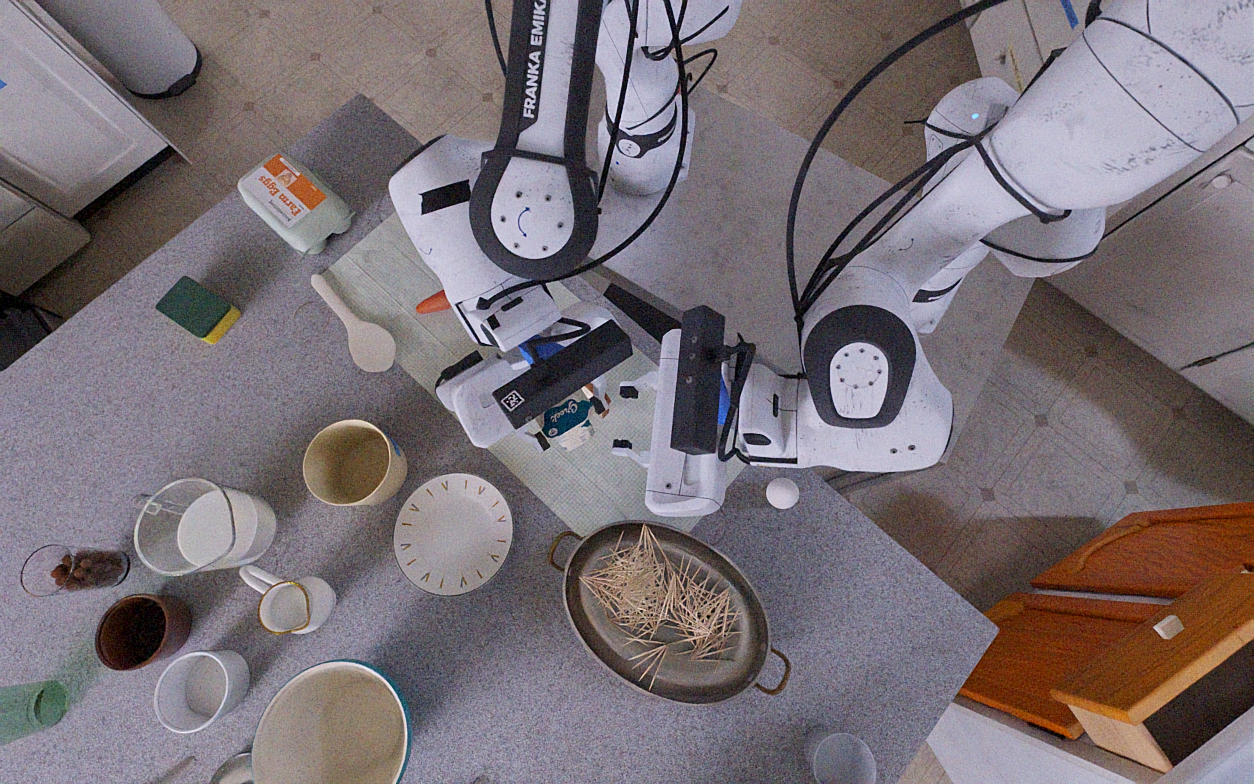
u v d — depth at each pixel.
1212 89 0.335
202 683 0.746
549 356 0.510
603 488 0.824
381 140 0.989
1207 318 1.544
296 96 2.130
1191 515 1.400
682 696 0.729
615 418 0.853
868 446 0.523
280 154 0.898
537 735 0.737
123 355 0.878
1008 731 1.081
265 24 2.225
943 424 0.504
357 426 0.786
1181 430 1.789
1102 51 0.359
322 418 0.852
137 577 0.788
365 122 1.000
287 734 0.693
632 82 0.841
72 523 0.808
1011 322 1.004
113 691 0.749
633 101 0.876
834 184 1.081
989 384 1.828
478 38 2.210
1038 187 0.420
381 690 0.742
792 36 2.218
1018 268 0.672
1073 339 1.872
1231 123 0.351
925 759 1.534
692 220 1.058
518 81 0.409
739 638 0.769
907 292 0.561
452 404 0.596
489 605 0.780
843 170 1.090
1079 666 1.105
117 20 1.857
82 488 0.822
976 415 1.800
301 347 0.883
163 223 1.979
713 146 1.104
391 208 0.952
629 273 1.028
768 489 0.797
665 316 1.618
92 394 0.861
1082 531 1.702
